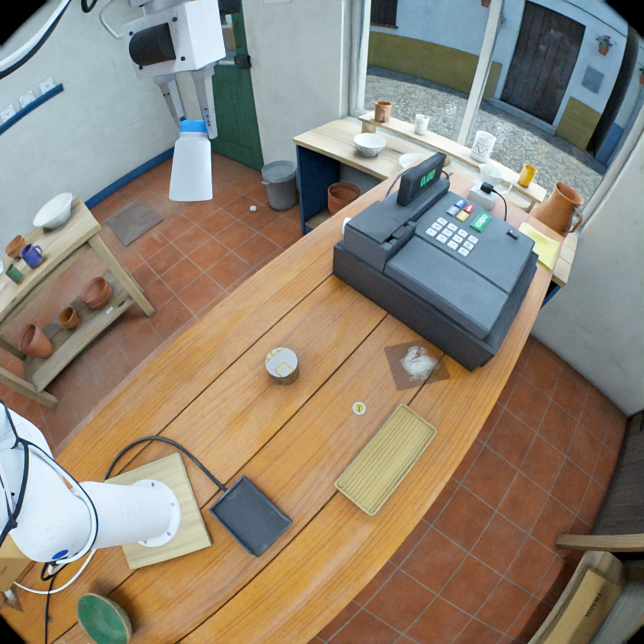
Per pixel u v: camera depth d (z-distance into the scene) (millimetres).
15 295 914
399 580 1057
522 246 593
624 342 1165
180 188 340
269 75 1603
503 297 518
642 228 797
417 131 1222
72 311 1464
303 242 769
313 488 482
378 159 1301
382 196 875
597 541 798
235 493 464
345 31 1109
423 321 586
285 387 575
